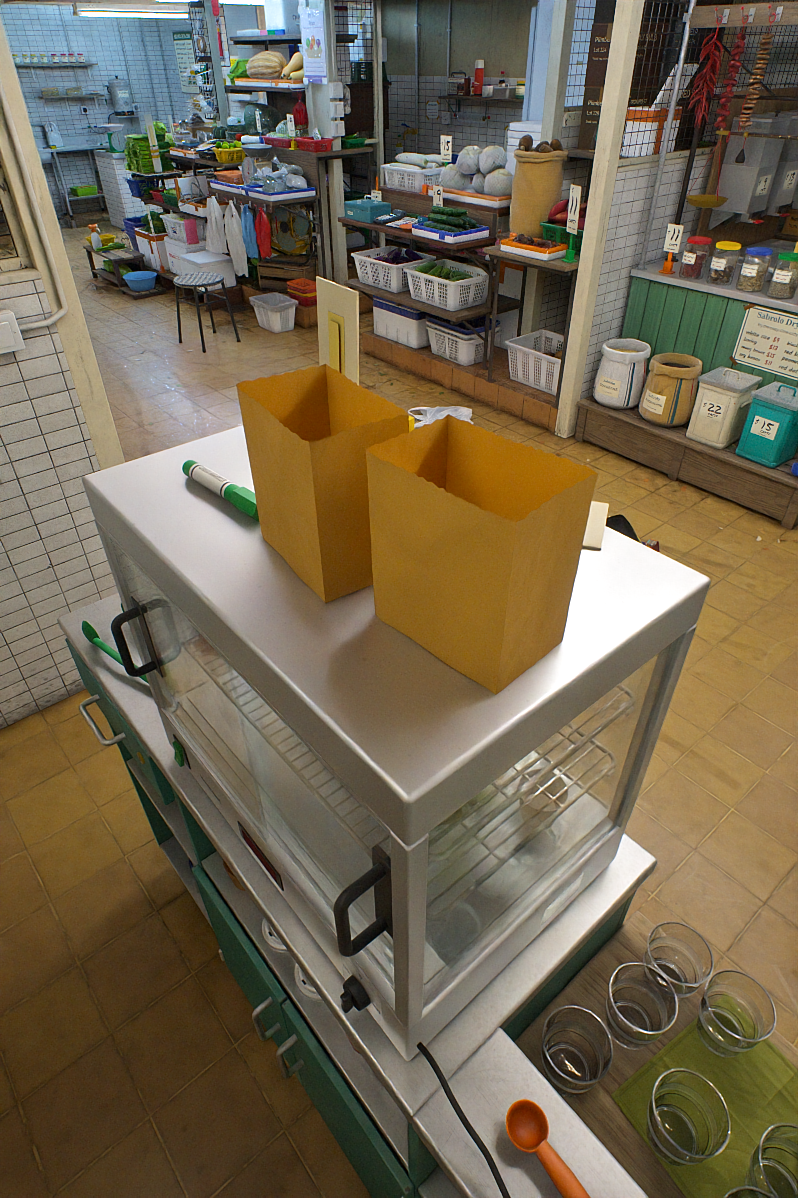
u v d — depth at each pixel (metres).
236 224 5.163
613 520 2.723
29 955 1.672
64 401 1.881
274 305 5.541
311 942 0.826
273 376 0.590
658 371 3.336
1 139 1.539
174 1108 1.428
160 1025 1.550
